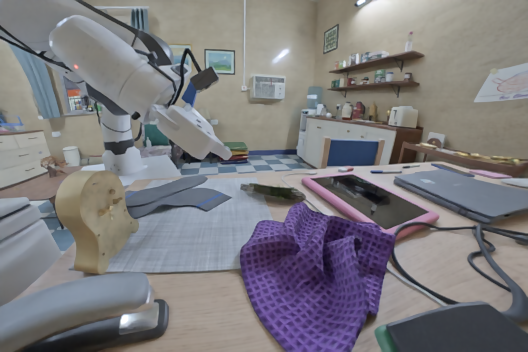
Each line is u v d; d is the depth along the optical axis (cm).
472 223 27.0
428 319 8.0
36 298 10.4
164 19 247.0
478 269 17.7
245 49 290.6
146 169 72.4
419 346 7.1
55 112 242.4
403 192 41.0
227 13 263.2
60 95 249.3
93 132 282.4
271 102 333.8
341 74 254.2
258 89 308.6
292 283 18.3
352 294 14.6
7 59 216.6
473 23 102.7
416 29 134.8
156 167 75.1
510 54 91.5
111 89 21.7
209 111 316.2
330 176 46.7
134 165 68.4
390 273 18.9
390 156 146.0
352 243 16.9
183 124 20.2
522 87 88.3
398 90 165.9
